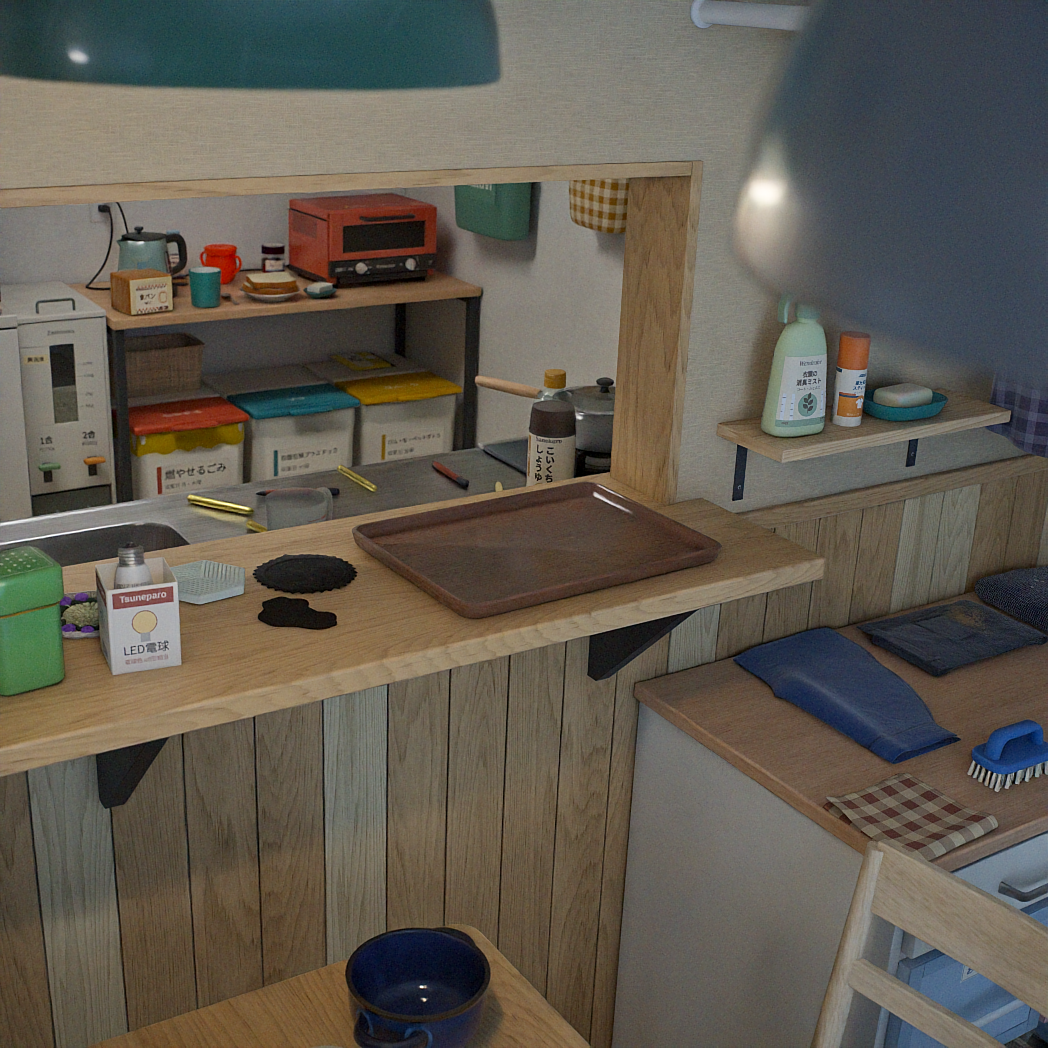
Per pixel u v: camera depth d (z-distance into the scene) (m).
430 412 4.140
